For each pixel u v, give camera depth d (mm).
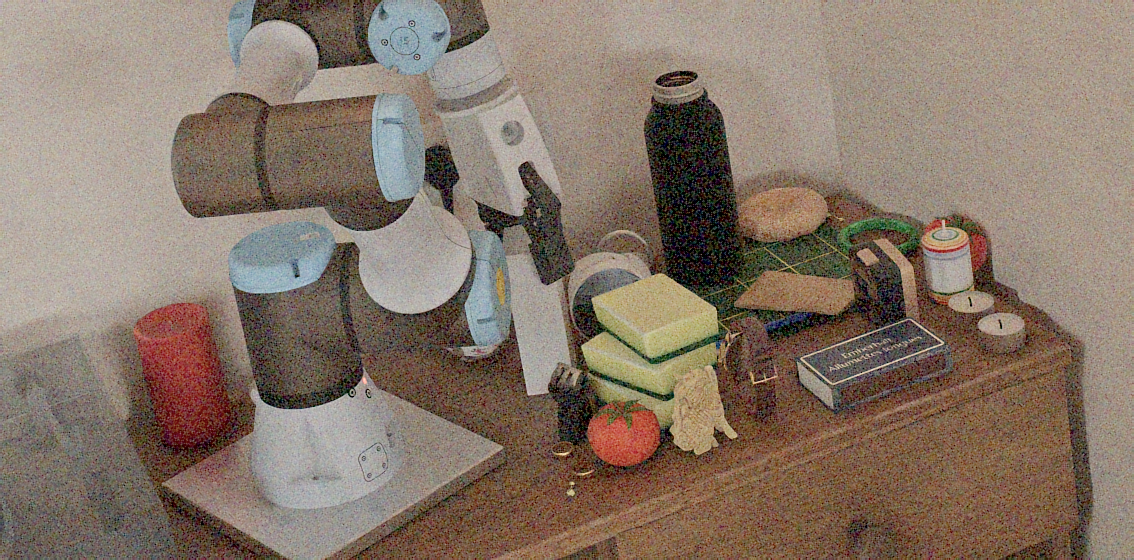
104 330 2003
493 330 1715
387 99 1536
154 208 1989
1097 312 1826
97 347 2005
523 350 1896
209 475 1857
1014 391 1821
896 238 2052
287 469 1776
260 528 1764
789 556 1787
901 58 2031
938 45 1958
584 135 2115
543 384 1905
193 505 1820
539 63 2080
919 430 1799
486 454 1804
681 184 1992
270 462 1786
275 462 1782
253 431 1817
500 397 1917
